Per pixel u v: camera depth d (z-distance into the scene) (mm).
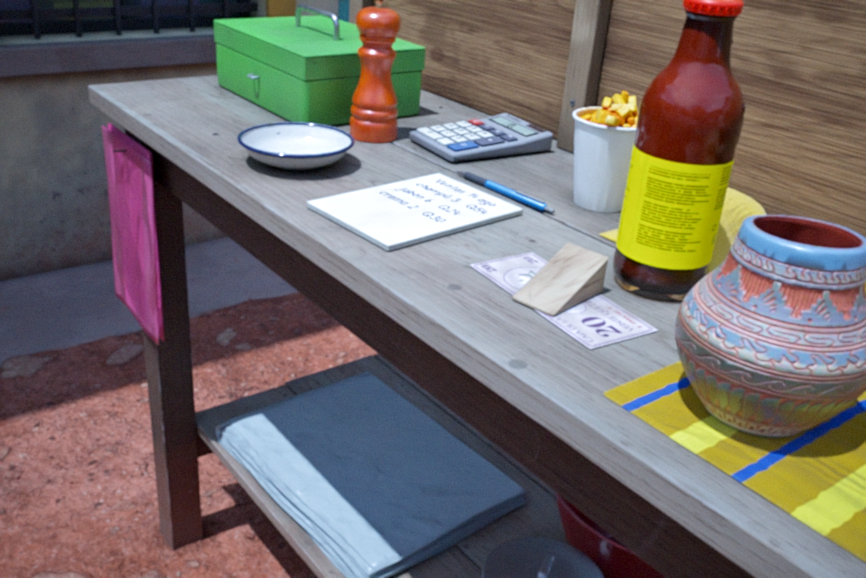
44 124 2223
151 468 1669
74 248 2403
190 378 1360
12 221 2271
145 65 2285
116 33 2296
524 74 1117
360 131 1028
